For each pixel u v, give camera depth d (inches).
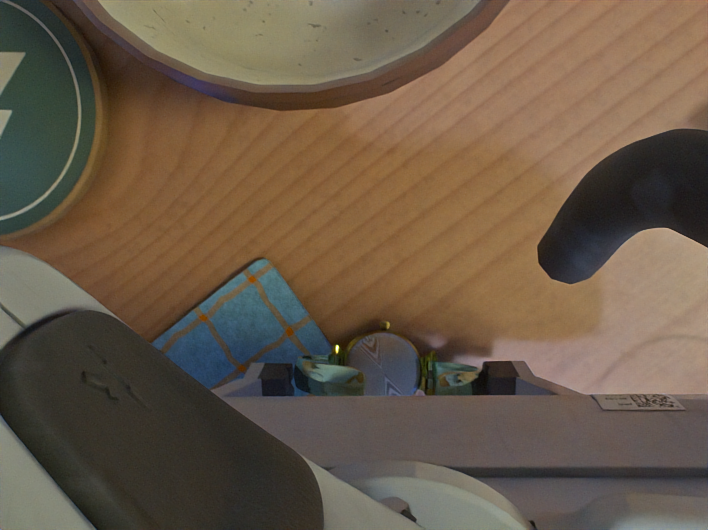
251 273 9.48
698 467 5.10
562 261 2.33
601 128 9.00
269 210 9.51
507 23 8.96
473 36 6.58
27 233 9.27
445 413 6.12
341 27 8.10
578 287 9.25
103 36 9.45
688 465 5.12
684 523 3.80
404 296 9.48
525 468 5.17
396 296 9.49
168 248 9.70
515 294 9.34
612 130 8.99
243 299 9.53
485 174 9.20
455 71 9.08
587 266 2.29
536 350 9.40
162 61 6.33
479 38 9.01
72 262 9.85
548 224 9.20
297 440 5.69
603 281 9.22
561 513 4.53
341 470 4.30
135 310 9.85
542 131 9.07
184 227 9.65
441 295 9.43
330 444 5.60
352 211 9.41
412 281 9.44
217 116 9.43
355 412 6.19
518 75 9.02
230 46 7.85
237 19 8.09
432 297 9.44
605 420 5.90
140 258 9.75
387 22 7.91
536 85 9.01
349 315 9.58
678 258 9.10
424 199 9.31
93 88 8.90
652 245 9.11
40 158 9.06
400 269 9.44
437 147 9.21
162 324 9.83
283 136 9.38
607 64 8.90
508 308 9.37
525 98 9.04
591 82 8.95
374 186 9.35
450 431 5.77
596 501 4.06
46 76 8.93
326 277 9.54
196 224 9.62
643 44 8.84
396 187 9.32
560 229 2.22
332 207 9.43
